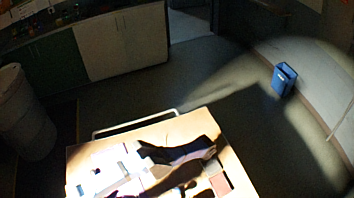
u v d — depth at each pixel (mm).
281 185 981
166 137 851
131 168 418
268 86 1912
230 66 2342
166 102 2039
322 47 1078
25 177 1424
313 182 809
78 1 2192
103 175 418
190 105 1945
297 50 1521
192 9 4236
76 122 1986
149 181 688
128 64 2437
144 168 417
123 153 811
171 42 3052
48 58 2081
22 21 2080
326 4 851
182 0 4228
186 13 4052
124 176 407
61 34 1965
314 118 1320
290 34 1582
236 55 2518
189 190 624
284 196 887
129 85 2360
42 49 1992
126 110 2036
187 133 847
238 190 563
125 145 849
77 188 403
